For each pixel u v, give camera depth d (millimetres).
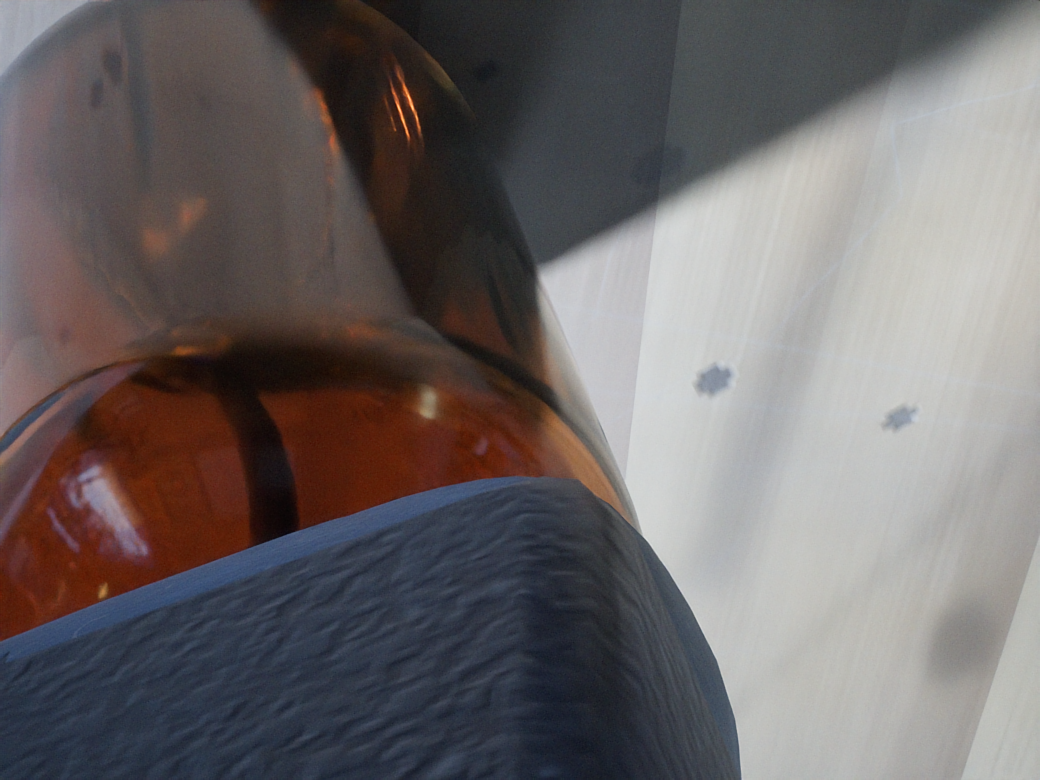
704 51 202
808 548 224
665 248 209
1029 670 234
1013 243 214
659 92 203
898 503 224
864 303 214
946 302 216
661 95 203
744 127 206
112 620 105
